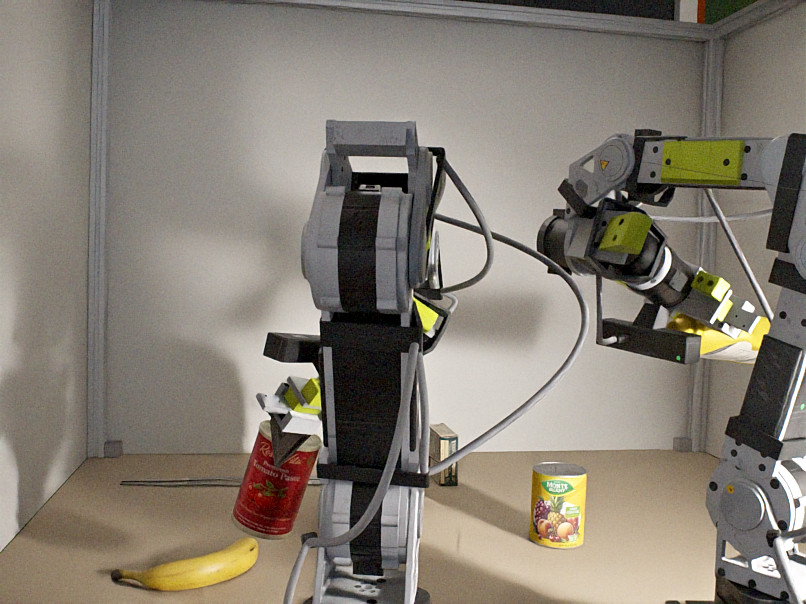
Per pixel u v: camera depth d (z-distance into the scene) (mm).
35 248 1120
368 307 533
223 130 1499
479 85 1573
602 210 814
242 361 1530
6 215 993
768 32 1470
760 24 1496
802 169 633
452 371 1597
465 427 1608
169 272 1499
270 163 1517
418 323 563
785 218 647
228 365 1526
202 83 1488
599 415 1653
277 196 1523
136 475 1363
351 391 591
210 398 1524
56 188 1221
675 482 1422
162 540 1058
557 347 1630
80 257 1387
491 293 1601
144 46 1468
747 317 822
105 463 1432
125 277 1486
